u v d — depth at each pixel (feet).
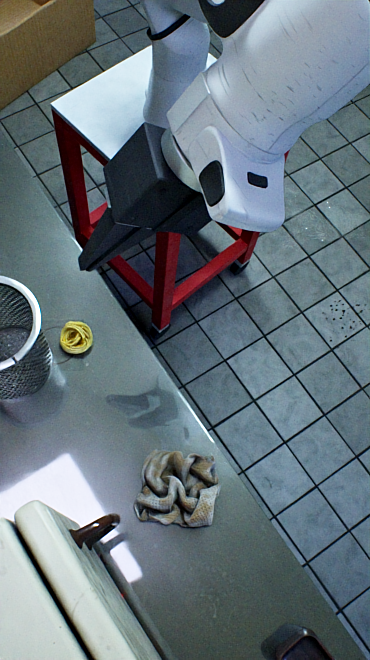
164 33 3.312
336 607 4.972
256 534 2.547
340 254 6.429
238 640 2.367
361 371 5.881
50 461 2.621
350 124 7.220
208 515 2.430
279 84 1.206
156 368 2.832
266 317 6.061
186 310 6.038
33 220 3.126
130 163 1.556
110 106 4.093
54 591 1.370
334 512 5.308
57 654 1.291
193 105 1.359
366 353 5.965
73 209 5.254
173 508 2.509
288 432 5.584
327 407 5.710
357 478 5.443
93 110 4.069
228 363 5.838
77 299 2.954
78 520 2.526
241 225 1.384
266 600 2.438
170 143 1.477
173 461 2.607
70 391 2.759
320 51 1.132
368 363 5.921
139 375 2.812
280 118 1.282
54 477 2.594
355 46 1.113
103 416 2.721
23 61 6.693
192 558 2.491
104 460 2.639
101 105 4.092
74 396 2.751
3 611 1.320
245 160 1.367
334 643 2.380
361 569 5.108
